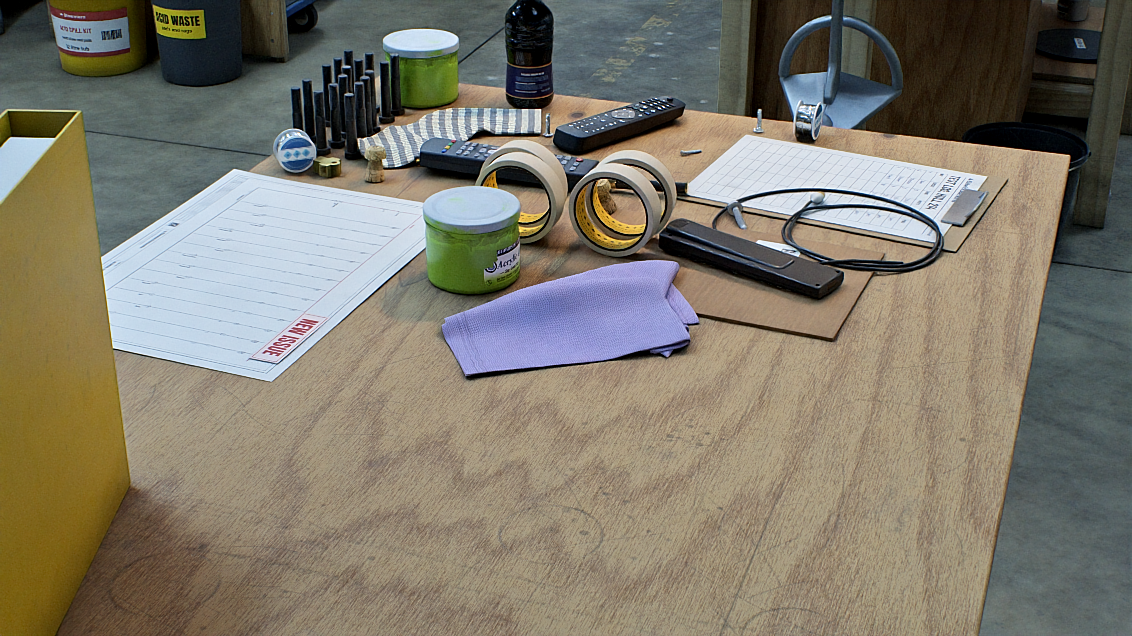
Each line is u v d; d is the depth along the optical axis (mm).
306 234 1786
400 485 1350
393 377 1510
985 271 1719
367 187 1908
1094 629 2493
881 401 1477
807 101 3303
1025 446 2960
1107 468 2897
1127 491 2832
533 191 1901
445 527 1297
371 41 5024
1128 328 3372
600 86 4670
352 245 1762
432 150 1933
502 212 1653
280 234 1786
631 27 5168
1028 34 3862
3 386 1063
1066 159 2001
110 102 4527
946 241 1778
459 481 1356
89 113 4449
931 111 3908
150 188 3990
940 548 1276
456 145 1949
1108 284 3554
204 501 1327
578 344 1558
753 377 1515
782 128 2089
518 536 1287
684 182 1928
